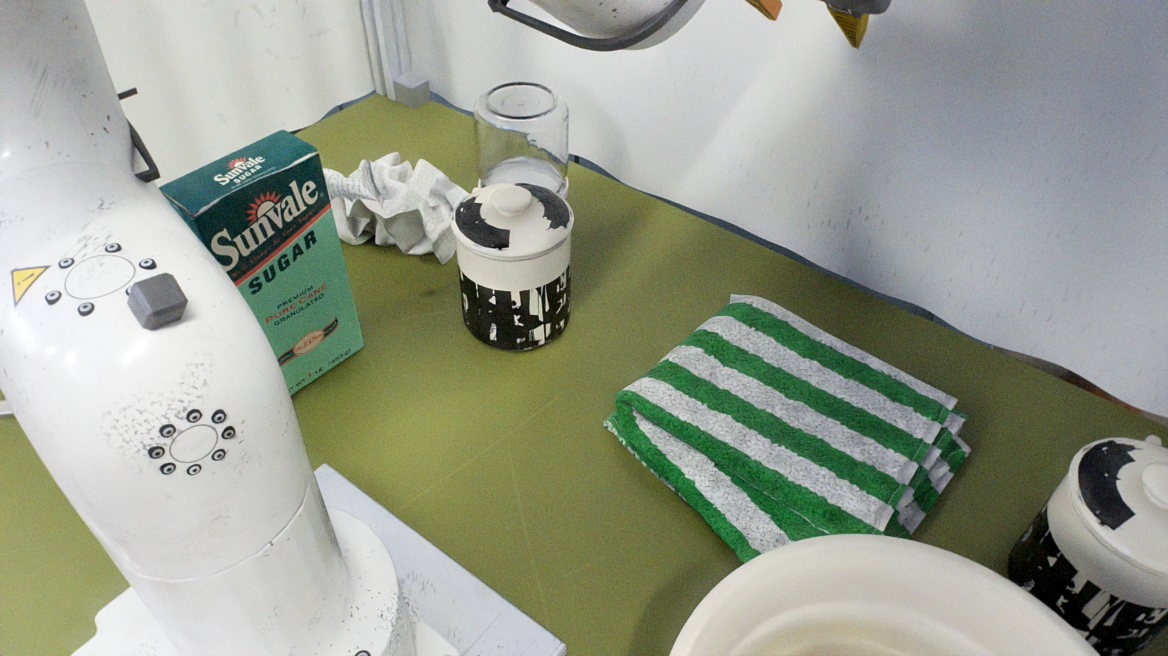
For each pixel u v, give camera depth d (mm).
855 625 380
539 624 482
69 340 236
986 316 650
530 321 614
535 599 493
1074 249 584
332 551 362
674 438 559
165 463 251
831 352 604
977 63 554
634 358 639
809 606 372
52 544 509
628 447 569
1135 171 534
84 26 300
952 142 595
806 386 579
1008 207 593
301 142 523
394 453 568
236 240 500
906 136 612
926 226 646
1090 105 522
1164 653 478
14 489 537
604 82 766
